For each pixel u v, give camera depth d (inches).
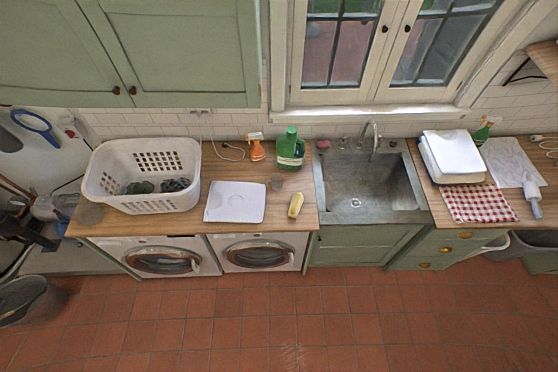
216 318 83.05
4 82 43.19
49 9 35.16
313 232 62.12
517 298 87.33
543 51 52.72
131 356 78.13
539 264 88.34
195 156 60.51
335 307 84.89
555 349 81.62
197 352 78.60
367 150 70.54
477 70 58.21
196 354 78.35
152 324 82.16
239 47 38.48
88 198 51.06
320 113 63.85
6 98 44.97
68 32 36.92
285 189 64.14
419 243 68.58
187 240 64.76
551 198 63.55
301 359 77.93
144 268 76.01
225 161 68.17
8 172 81.66
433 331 81.97
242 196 62.11
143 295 86.27
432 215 61.16
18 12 35.86
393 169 73.70
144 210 58.51
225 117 65.47
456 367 77.78
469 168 61.89
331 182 77.94
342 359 78.04
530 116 68.68
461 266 91.90
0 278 86.60
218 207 60.64
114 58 39.15
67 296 85.84
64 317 83.29
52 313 81.22
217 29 36.48
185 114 64.55
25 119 65.84
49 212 75.55
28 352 79.61
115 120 65.68
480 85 60.13
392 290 87.69
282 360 77.76
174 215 60.43
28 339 81.04
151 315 83.39
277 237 67.35
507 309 85.63
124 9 34.27
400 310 84.73
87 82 42.58
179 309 84.27
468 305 85.80
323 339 80.49
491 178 66.21
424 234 65.77
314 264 85.24
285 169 67.12
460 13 52.08
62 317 83.31
